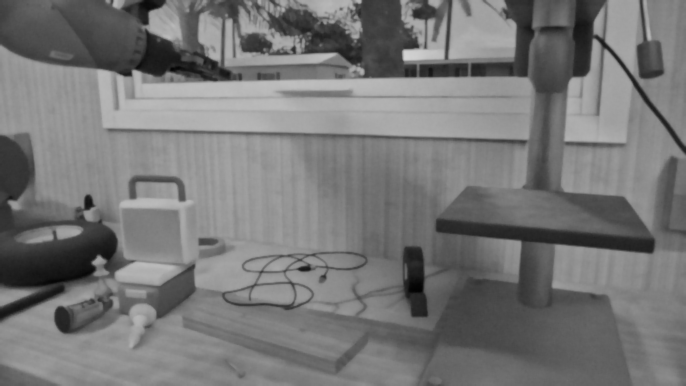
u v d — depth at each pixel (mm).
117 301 795
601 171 824
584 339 603
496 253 920
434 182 941
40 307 770
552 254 687
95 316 715
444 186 935
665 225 779
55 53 693
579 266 866
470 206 520
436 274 908
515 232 444
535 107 655
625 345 645
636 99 783
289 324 675
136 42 771
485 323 650
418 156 944
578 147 831
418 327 702
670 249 804
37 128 1357
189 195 1184
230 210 1144
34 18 655
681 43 744
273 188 1086
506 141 875
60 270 841
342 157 1007
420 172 948
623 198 556
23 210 1439
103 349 642
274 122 1040
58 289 818
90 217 1144
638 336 668
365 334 650
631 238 408
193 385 563
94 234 917
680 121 764
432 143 928
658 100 771
